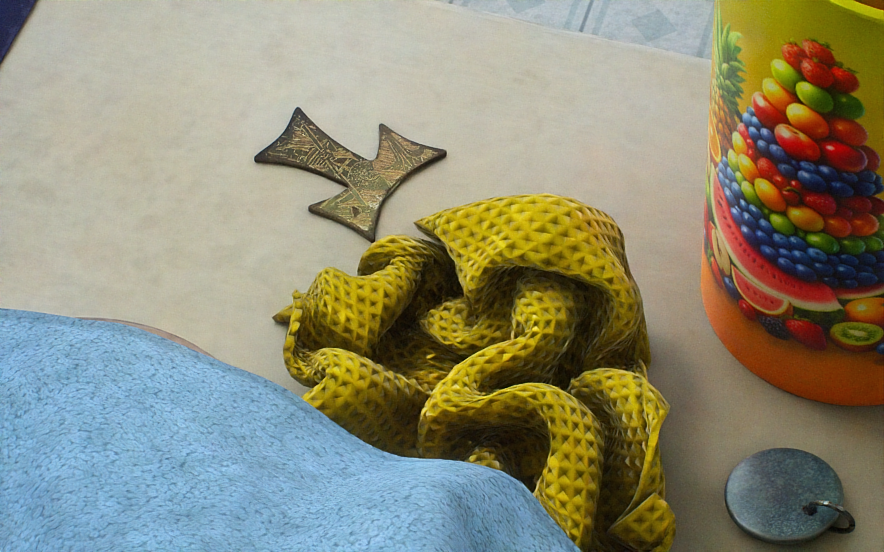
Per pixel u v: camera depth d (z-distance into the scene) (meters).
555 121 0.549
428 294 0.504
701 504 0.479
